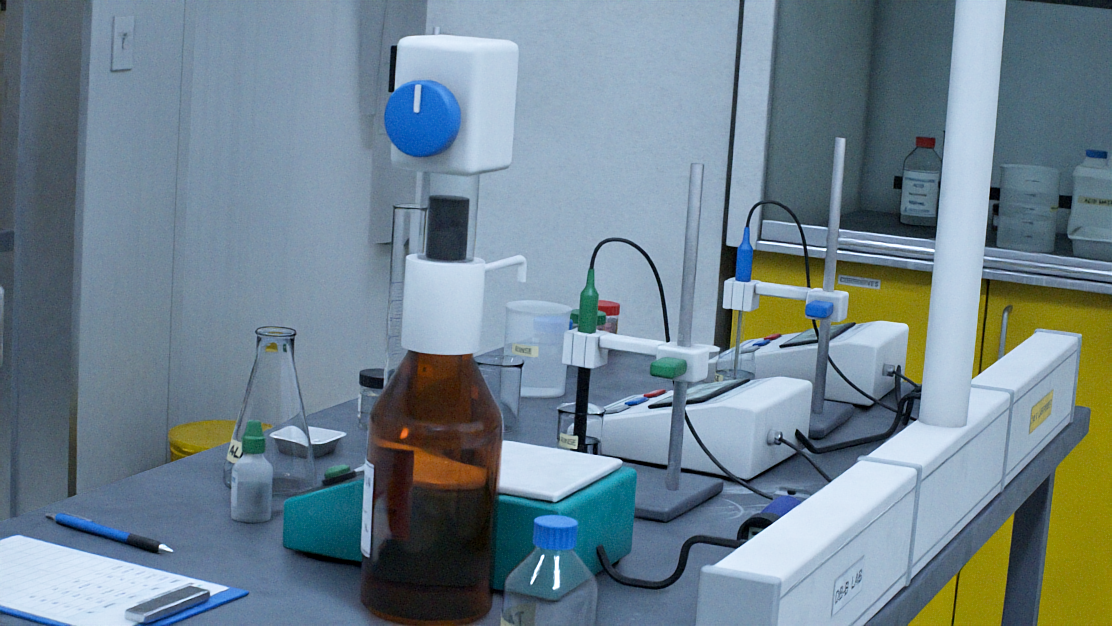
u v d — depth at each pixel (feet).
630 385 8.380
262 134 16.392
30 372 15.662
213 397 16.841
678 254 12.986
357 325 16.286
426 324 5.285
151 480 6.512
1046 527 8.536
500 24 13.231
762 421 6.992
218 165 16.570
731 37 12.697
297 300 16.453
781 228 12.521
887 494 5.608
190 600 5.309
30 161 15.437
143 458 16.581
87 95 15.296
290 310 16.486
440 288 5.265
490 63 5.177
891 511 5.665
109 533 5.860
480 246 13.463
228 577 5.625
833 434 7.774
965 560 6.579
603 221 13.139
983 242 6.366
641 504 6.476
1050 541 12.301
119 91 15.680
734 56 12.704
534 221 13.307
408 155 5.221
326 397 16.462
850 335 8.371
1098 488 12.160
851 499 5.509
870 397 7.996
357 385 16.349
